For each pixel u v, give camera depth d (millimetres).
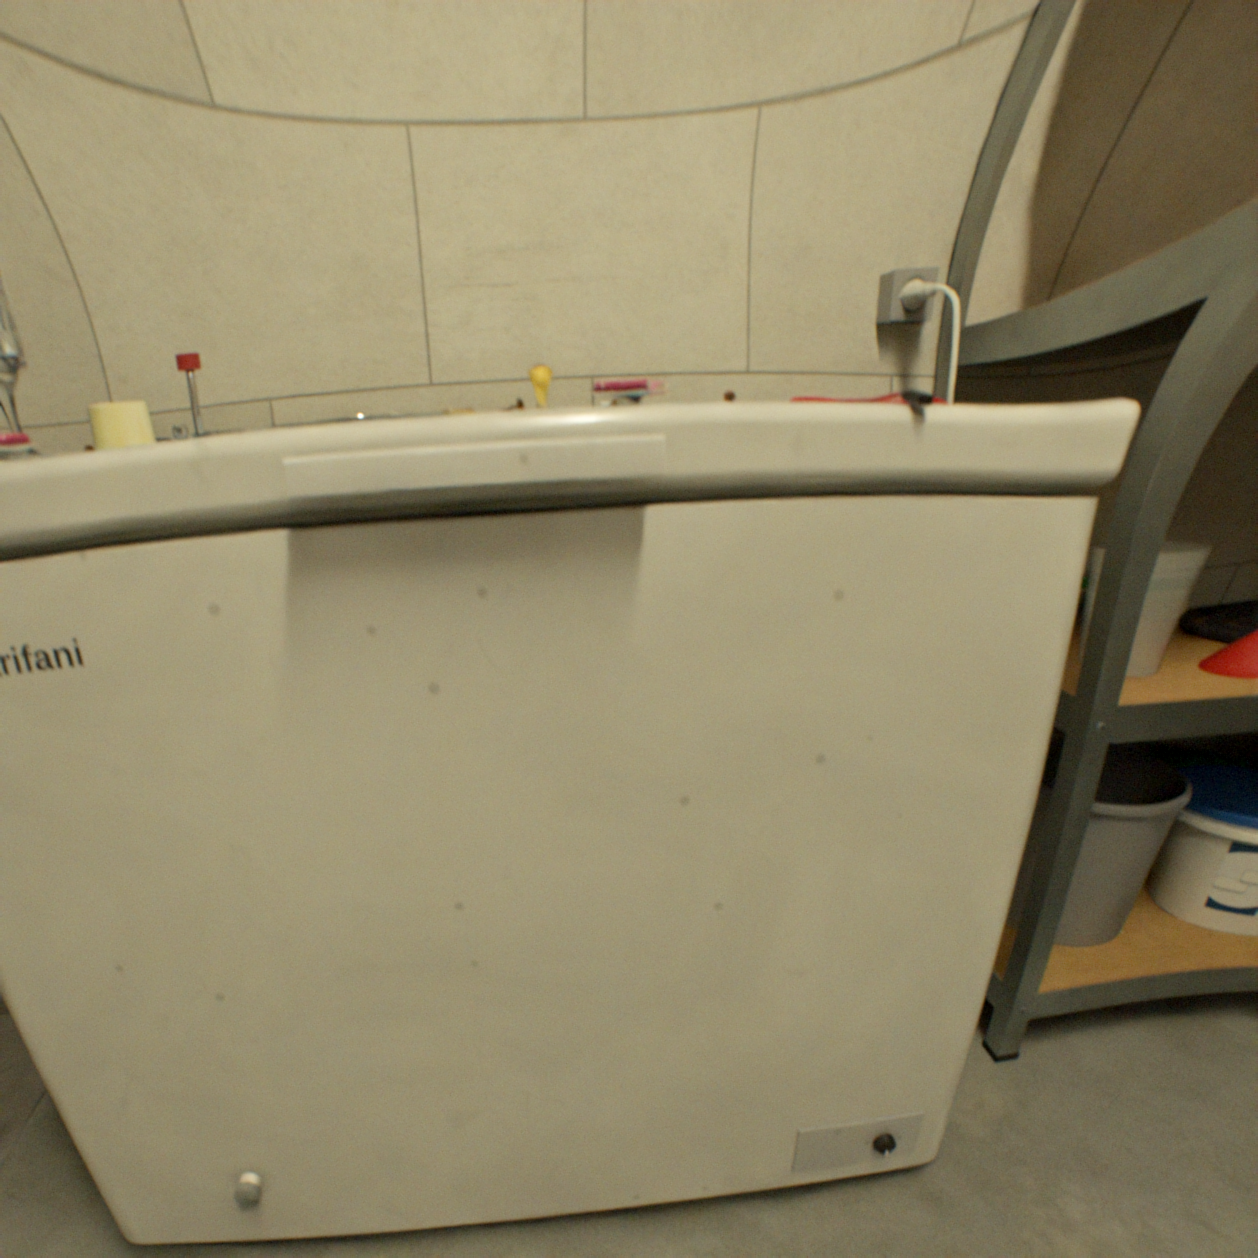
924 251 1007
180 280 949
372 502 524
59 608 535
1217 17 979
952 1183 919
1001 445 537
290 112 892
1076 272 1041
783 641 596
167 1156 784
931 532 567
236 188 914
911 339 1055
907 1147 879
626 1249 878
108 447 597
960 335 1003
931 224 996
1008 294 1040
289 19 871
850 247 997
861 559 572
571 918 694
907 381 1082
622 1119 814
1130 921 1169
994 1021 1091
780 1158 866
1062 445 540
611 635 581
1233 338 693
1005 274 1030
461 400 1051
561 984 726
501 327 1013
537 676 590
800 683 612
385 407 1046
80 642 548
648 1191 870
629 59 900
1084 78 970
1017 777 669
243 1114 765
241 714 583
